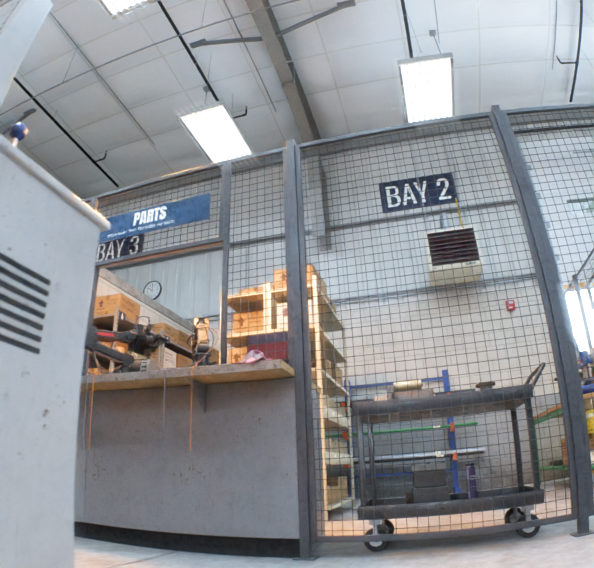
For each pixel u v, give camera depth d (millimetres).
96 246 942
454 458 5544
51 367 769
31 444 690
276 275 4556
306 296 2468
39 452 703
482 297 6661
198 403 2434
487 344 6408
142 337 2732
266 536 2086
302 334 2393
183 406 2455
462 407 2047
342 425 4653
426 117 6062
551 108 2402
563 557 1346
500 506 1936
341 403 6244
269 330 4241
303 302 2462
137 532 2298
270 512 2123
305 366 2337
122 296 5056
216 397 2415
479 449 5713
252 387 2375
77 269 874
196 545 2184
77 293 866
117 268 8993
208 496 2240
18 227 726
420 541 2254
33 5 741
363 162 8138
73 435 794
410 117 6047
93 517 2383
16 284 711
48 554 661
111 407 2591
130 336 2678
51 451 732
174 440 2402
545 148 7047
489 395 2134
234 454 2278
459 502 1900
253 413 2324
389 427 6443
